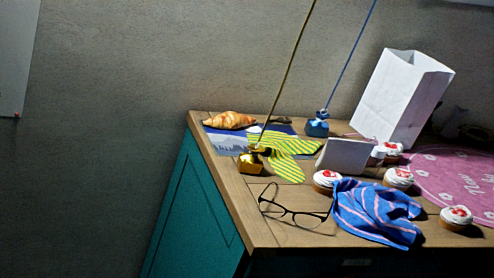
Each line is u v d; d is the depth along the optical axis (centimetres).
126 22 166.8
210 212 167.3
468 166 189.5
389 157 180.5
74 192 196.0
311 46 182.9
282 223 148.3
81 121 181.6
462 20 188.6
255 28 175.7
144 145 191.1
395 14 182.5
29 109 175.9
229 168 163.9
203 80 182.1
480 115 212.6
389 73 182.8
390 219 149.6
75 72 172.2
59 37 165.3
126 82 177.3
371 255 149.0
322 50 184.5
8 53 164.8
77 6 161.5
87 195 197.8
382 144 182.4
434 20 186.5
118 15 165.2
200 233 172.6
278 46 180.6
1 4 157.0
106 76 174.9
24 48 164.9
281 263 147.8
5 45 163.4
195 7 168.4
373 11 180.4
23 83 170.7
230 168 164.0
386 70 183.6
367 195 153.8
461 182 180.4
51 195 194.9
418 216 161.9
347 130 195.0
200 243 172.0
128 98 180.4
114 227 207.9
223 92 185.9
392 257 155.0
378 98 187.0
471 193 176.2
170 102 184.1
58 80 172.5
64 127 181.6
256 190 157.8
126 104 181.4
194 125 180.6
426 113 184.6
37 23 161.9
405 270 159.1
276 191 159.1
